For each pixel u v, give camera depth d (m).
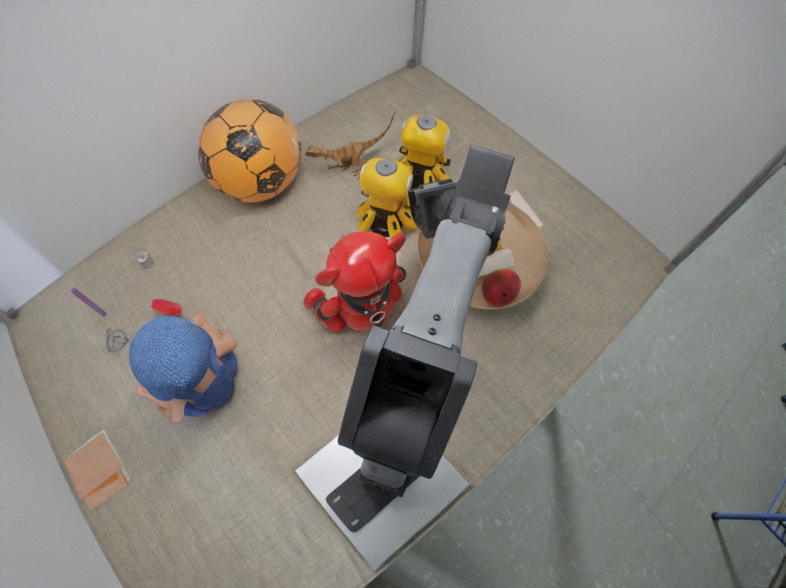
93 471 0.690
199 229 0.934
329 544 0.663
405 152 0.942
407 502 0.681
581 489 1.438
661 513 1.384
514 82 0.976
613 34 0.704
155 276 0.881
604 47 0.737
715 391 1.589
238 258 0.901
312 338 0.825
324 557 0.653
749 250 1.910
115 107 0.714
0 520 0.466
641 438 1.514
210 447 0.729
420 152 0.871
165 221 0.944
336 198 0.973
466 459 0.727
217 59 0.794
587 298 0.868
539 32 0.831
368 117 1.092
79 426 0.733
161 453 0.720
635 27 0.661
